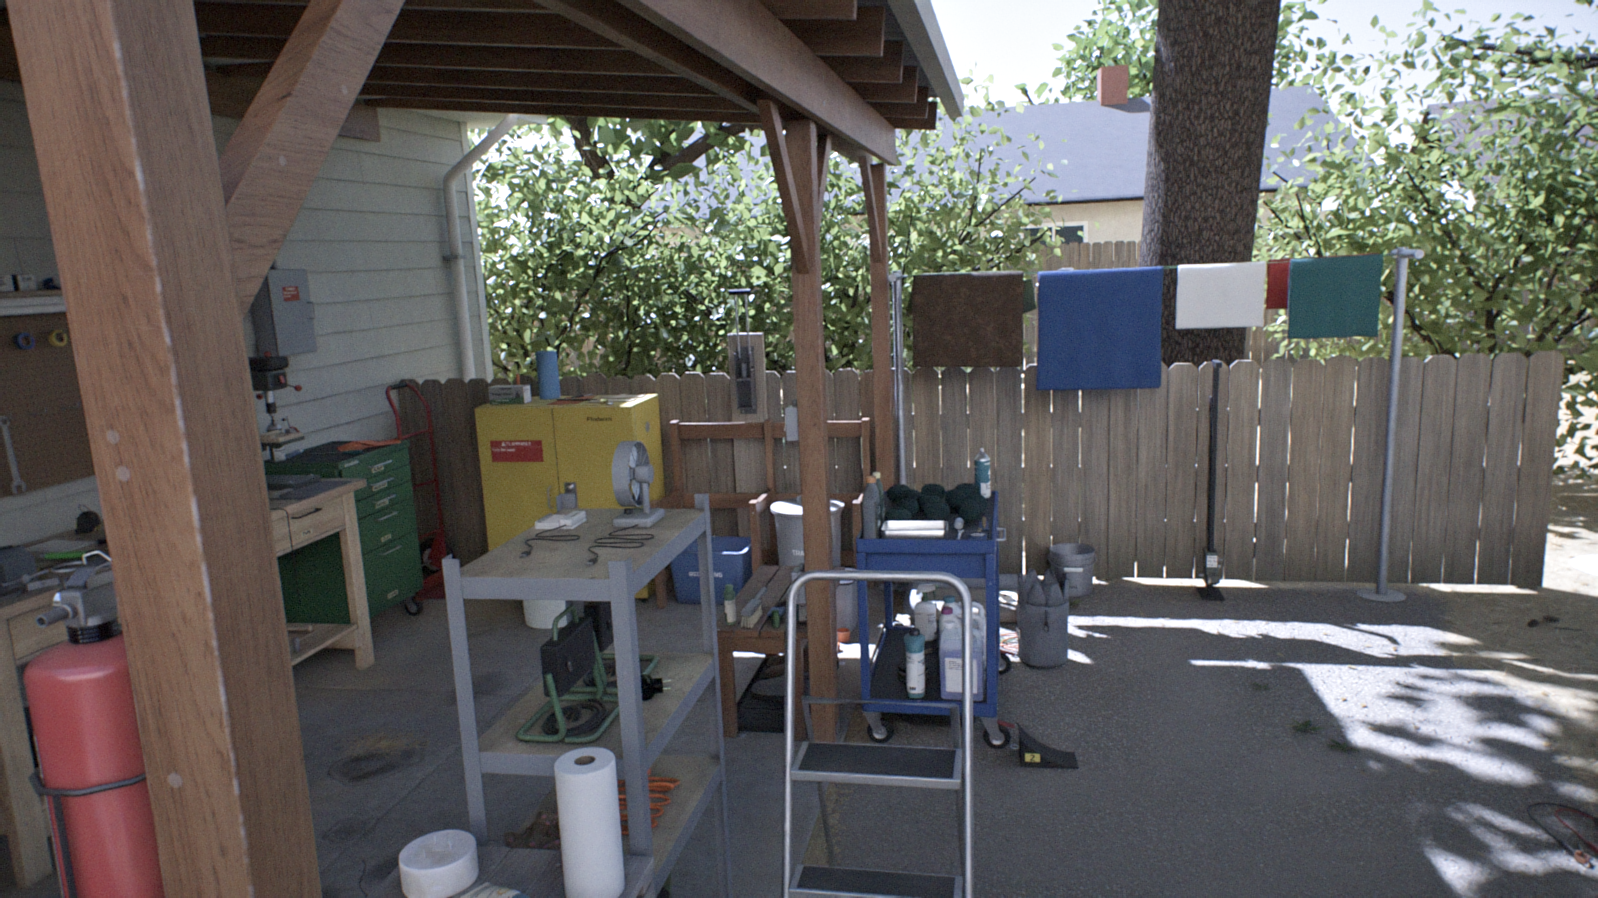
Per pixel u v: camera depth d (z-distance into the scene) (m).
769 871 3.282
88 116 0.839
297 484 4.849
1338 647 4.855
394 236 6.477
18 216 4.099
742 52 2.508
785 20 3.385
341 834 3.628
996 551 4.193
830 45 3.373
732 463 6.163
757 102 3.068
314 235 5.751
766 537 6.162
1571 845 3.282
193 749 0.938
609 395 6.089
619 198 8.416
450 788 3.902
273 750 0.982
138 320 0.866
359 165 6.154
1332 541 5.603
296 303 5.430
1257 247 8.035
